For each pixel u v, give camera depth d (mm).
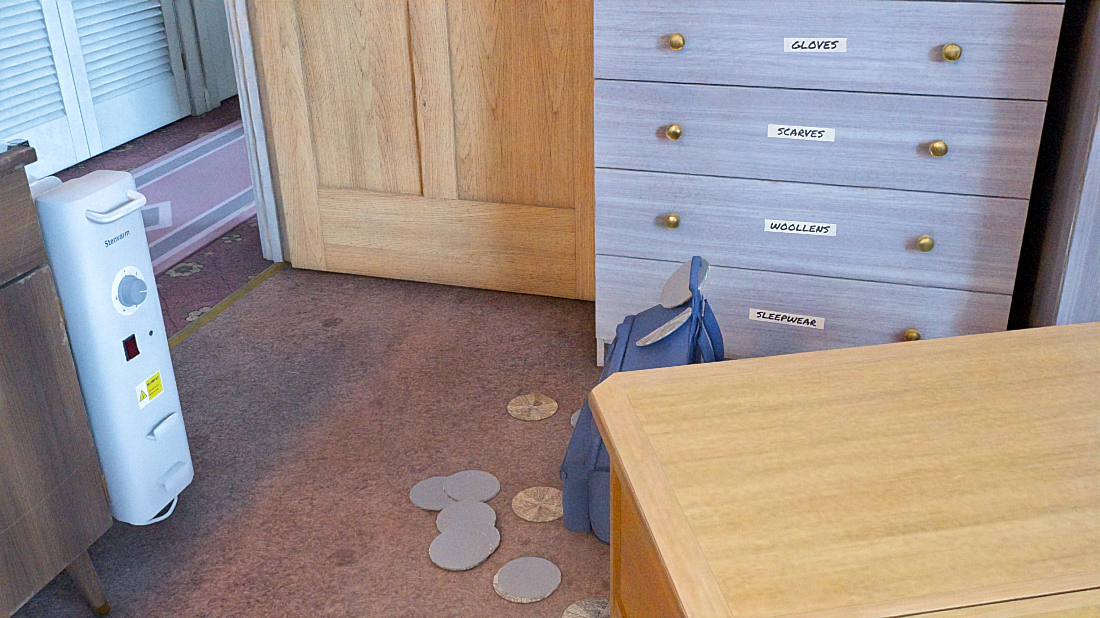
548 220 2546
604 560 1724
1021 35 1774
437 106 2509
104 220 1500
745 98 1958
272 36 2564
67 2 3588
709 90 1972
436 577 1696
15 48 3418
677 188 2071
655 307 1757
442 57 2453
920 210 1946
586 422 1818
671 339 1639
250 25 2618
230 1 2610
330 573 1711
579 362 2335
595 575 1692
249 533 1811
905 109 1880
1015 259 1931
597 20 1981
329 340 2460
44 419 1415
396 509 1863
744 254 2086
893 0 1814
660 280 2166
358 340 2456
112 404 1615
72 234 1496
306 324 2539
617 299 2214
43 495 1429
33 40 3473
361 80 2556
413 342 2441
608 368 1697
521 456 2004
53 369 1421
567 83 2401
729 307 2144
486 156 2540
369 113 2587
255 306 2638
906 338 2033
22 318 1359
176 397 1748
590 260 2556
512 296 2656
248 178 3536
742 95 1957
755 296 2117
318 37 2543
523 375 2288
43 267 1385
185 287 2753
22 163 1315
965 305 1995
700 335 1648
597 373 2288
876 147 1923
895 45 1841
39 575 1439
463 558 1728
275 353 2408
